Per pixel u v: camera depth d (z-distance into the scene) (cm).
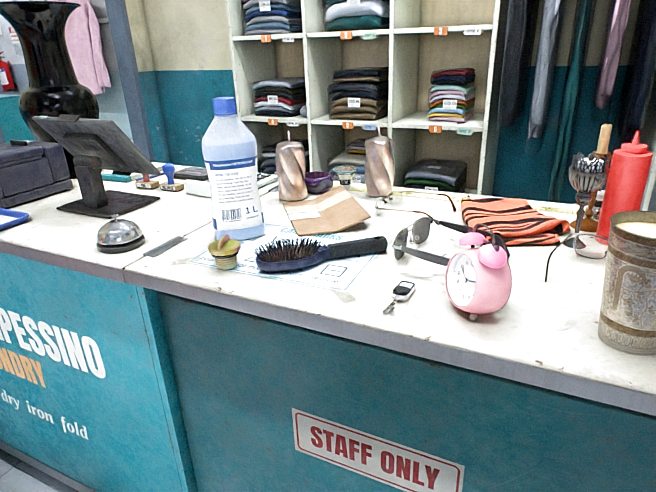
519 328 58.9
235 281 73.3
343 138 264.2
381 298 66.9
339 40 242.0
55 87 126.2
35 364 115.8
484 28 179.7
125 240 84.7
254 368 83.1
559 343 55.8
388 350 68.8
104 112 343.5
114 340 95.8
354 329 62.0
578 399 58.3
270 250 76.2
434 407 68.5
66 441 125.1
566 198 227.0
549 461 63.3
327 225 92.5
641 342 52.3
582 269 72.9
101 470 122.2
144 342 91.3
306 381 78.4
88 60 315.4
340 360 73.2
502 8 181.2
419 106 240.5
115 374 100.7
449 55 225.1
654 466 56.9
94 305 94.2
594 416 57.9
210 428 96.4
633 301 50.8
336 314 63.5
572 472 62.3
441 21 221.1
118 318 92.2
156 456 106.4
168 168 117.6
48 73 125.1
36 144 119.5
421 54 230.6
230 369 86.2
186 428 100.4
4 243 93.4
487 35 214.8
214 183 83.4
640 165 74.0
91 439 117.9
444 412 68.0
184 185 124.9
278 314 67.1
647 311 50.5
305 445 84.8
